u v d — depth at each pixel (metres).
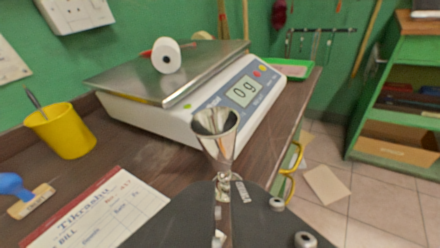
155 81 0.307
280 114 0.382
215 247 0.065
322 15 1.208
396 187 1.121
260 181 0.264
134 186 0.270
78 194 0.283
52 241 0.221
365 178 1.190
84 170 0.321
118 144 0.366
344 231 0.970
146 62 0.393
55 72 0.405
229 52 0.382
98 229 0.226
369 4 1.069
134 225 0.225
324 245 0.056
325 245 0.056
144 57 0.424
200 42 0.472
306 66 0.536
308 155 1.387
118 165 0.321
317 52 1.353
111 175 0.290
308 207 1.088
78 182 0.302
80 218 0.240
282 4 1.210
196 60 0.366
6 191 0.238
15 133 0.364
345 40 1.227
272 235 0.060
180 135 0.307
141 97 0.273
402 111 1.028
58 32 0.374
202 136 0.169
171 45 0.306
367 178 1.188
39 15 0.363
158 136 0.372
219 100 0.314
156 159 0.322
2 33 0.330
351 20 1.151
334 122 1.619
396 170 1.188
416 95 1.104
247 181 0.100
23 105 0.375
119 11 0.483
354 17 1.136
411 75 1.160
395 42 0.839
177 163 0.309
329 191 1.134
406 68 1.152
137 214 0.236
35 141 0.393
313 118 1.698
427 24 0.759
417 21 0.806
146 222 0.067
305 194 1.152
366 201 1.077
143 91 0.282
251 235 0.060
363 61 1.248
